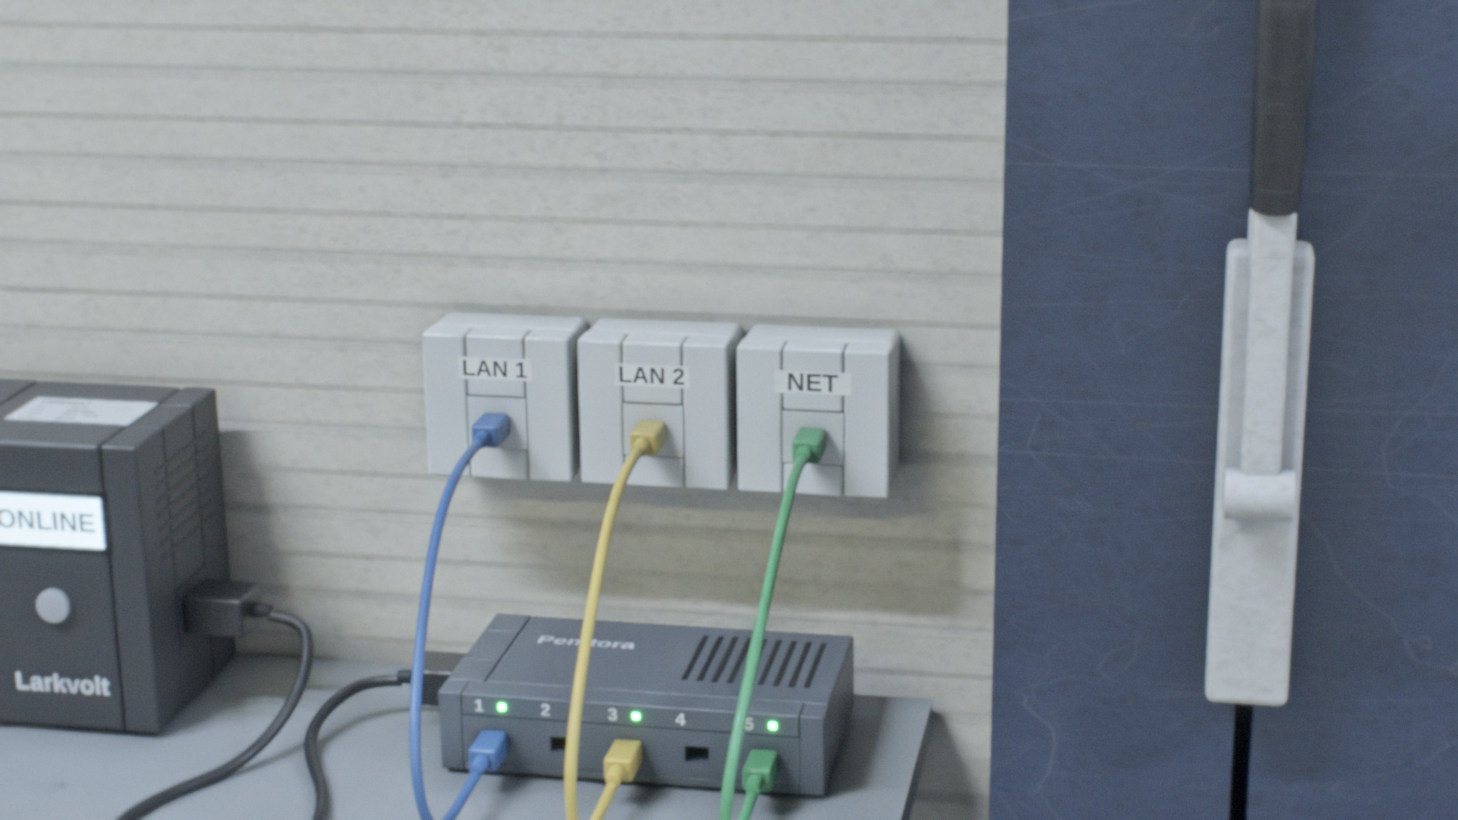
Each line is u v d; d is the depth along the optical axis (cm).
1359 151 98.8
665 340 127.4
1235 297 99.2
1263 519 99.7
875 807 122.0
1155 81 99.4
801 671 126.9
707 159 128.8
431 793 124.0
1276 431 98.7
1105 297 102.4
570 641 131.0
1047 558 106.2
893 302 129.1
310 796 123.8
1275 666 103.4
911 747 128.7
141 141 134.4
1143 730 107.7
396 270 133.7
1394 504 102.7
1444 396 101.0
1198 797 108.1
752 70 126.9
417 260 133.4
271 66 131.7
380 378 135.7
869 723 131.7
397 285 134.0
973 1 123.7
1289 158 94.7
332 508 138.7
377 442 136.9
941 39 124.6
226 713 133.7
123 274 136.8
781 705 122.8
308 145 132.6
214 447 135.8
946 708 135.3
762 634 114.0
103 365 138.7
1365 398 101.6
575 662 128.4
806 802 122.6
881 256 128.5
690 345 126.8
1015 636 107.5
